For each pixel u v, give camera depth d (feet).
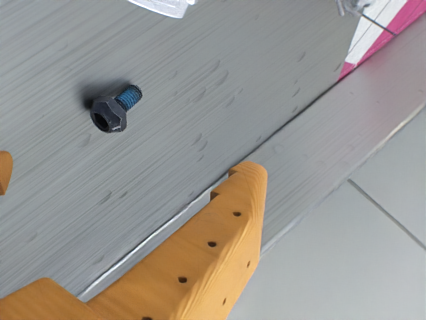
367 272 0.965
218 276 0.258
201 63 0.556
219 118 0.700
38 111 0.422
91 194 0.594
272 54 0.672
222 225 0.288
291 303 0.946
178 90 0.563
